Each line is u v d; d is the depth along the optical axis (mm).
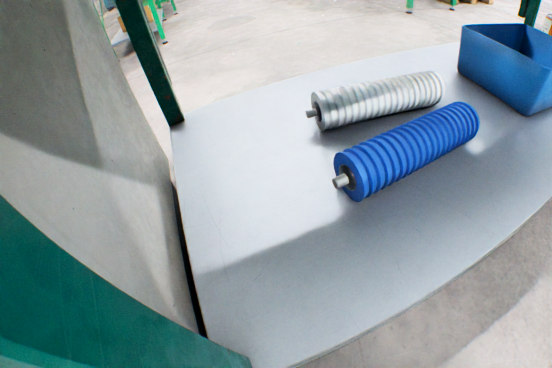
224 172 458
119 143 374
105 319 75
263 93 625
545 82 383
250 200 409
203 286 323
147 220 386
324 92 454
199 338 153
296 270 324
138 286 272
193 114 607
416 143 354
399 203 367
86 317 66
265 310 294
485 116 475
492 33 564
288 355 256
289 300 299
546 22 582
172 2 2795
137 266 292
